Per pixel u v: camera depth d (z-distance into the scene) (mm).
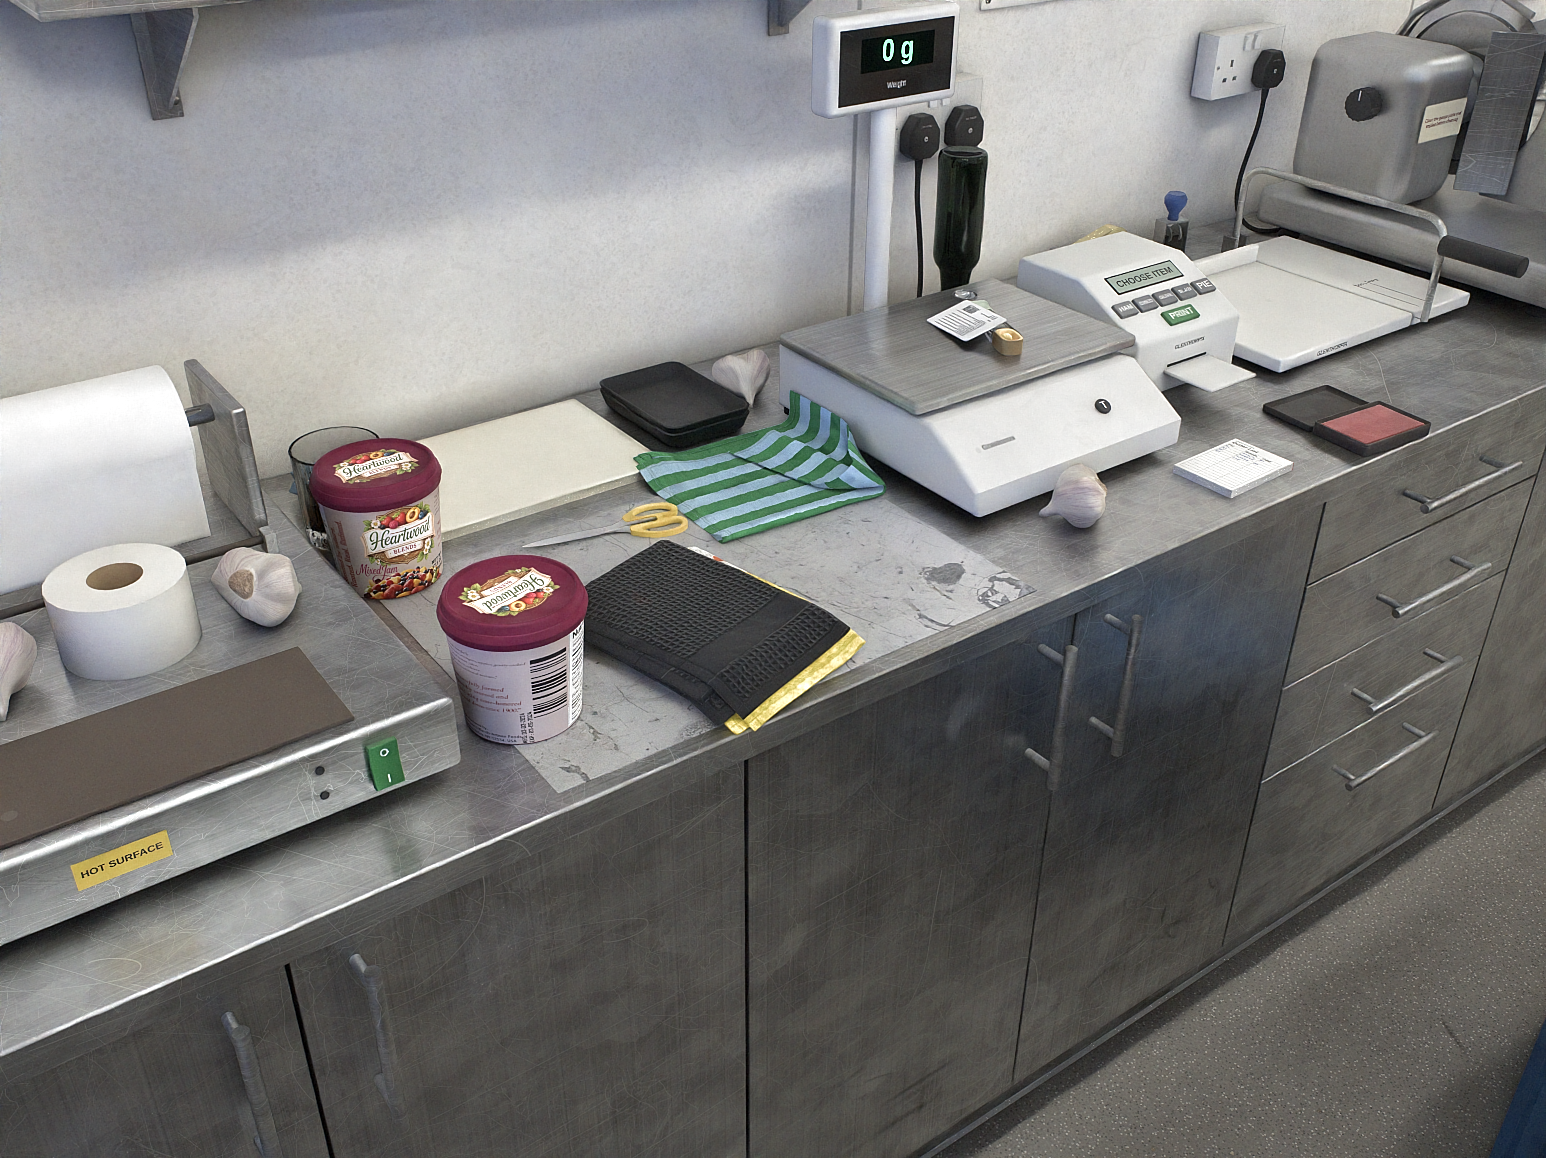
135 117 1290
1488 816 2451
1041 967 1692
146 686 1062
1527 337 1866
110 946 943
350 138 1411
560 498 1458
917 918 1486
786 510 1438
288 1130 1090
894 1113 1633
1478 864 2349
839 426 1551
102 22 1243
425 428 1597
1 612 1116
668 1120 1377
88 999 904
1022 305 1658
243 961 946
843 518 1439
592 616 1232
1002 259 2026
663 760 1111
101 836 931
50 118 1250
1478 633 2040
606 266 1647
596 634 1219
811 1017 1448
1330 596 1725
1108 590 1364
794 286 1823
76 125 1265
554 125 1534
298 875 1000
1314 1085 1972
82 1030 895
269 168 1378
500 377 1626
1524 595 2081
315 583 1186
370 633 1123
